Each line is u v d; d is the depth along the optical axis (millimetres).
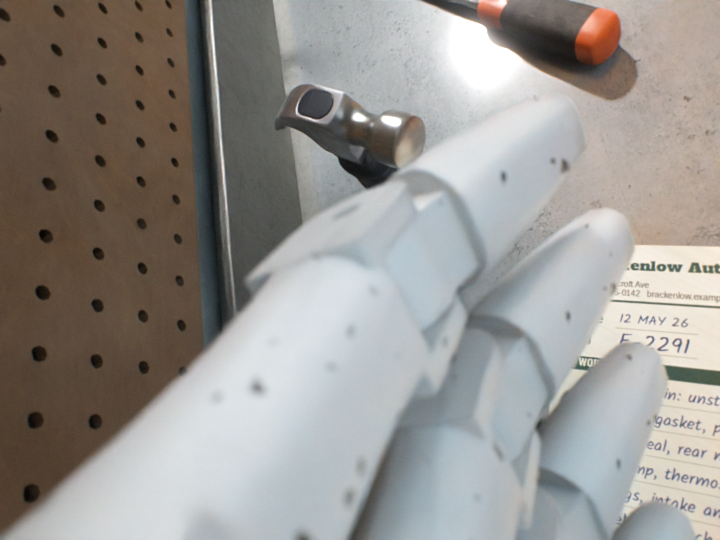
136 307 258
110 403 229
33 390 201
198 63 422
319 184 454
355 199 52
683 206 329
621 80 367
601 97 369
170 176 311
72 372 218
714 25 350
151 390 252
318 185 454
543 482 67
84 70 274
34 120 238
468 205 51
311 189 457
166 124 322
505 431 55
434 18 448
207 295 347
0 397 190
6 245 208
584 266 69
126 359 244
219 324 349
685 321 312
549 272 67
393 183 50
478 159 54
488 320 63
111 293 247
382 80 454
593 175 358
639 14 374
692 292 314
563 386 330
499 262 369
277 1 539
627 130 356
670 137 343
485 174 53
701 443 293
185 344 281
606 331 328
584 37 352
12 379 195
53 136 247
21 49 243
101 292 242
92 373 226
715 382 298
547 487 66
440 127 418
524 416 58
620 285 332
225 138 379
